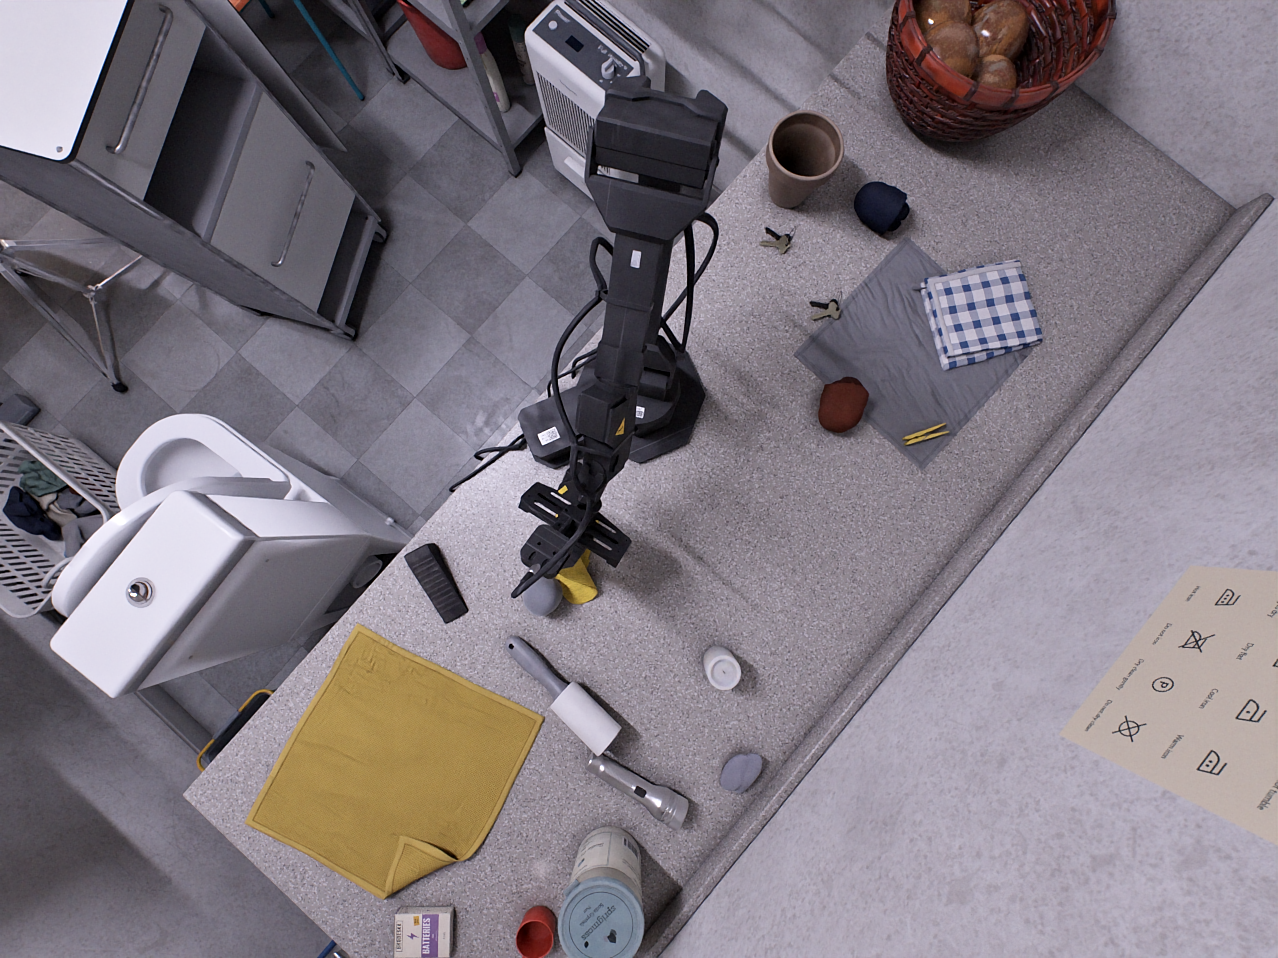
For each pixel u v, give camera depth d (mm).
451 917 722
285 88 1277
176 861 1290
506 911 731
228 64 1104
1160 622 444
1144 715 401
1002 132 820
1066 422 774
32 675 1405
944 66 664
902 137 819
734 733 750
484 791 742
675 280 801
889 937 445
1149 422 645
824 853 578
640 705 753
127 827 1275
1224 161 778
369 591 765
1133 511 562
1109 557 544
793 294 800
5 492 1630
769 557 769
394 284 1731
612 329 450
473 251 1740
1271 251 688
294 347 1715
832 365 790
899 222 772
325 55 1793
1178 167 815
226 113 1135
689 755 747
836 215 809
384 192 1756
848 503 775
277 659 1638
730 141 1475
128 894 1172
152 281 1732
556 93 1341
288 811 741
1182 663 405
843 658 758
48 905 1068
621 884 618
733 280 801
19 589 1577
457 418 1697
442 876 735
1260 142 735
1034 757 453
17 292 1729
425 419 1697
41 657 1460
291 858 737
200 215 1117
